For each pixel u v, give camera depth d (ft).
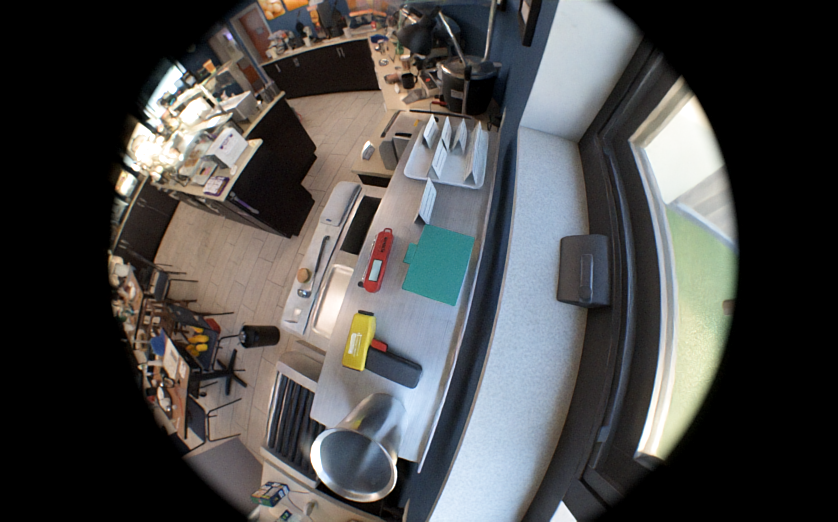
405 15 3.138
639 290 0.598
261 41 7.201
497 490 0.578
